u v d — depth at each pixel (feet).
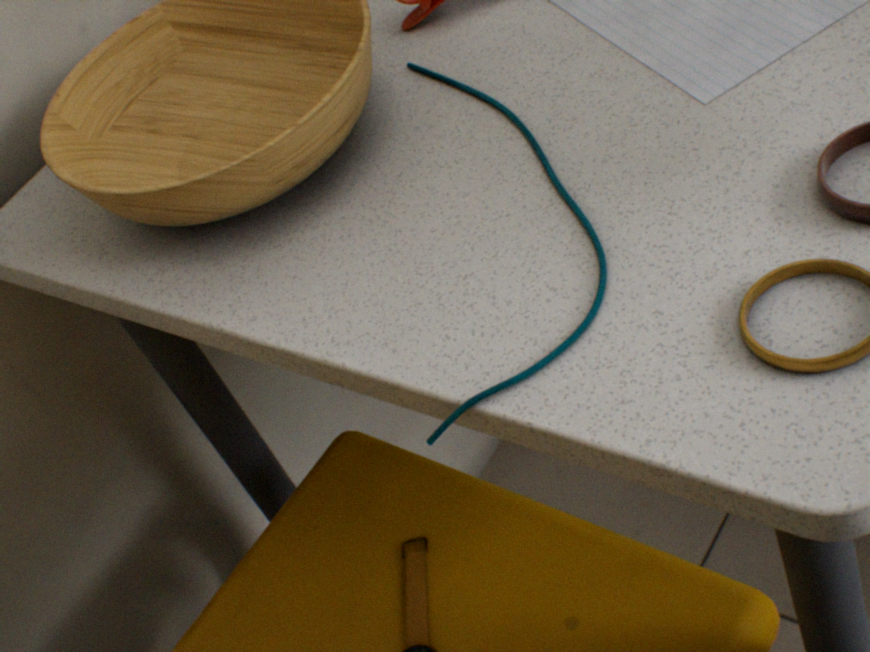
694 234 2.132
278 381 3.955
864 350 1.830
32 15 2.978
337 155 2.641
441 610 2.818
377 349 2.194
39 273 2.701
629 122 2.396
